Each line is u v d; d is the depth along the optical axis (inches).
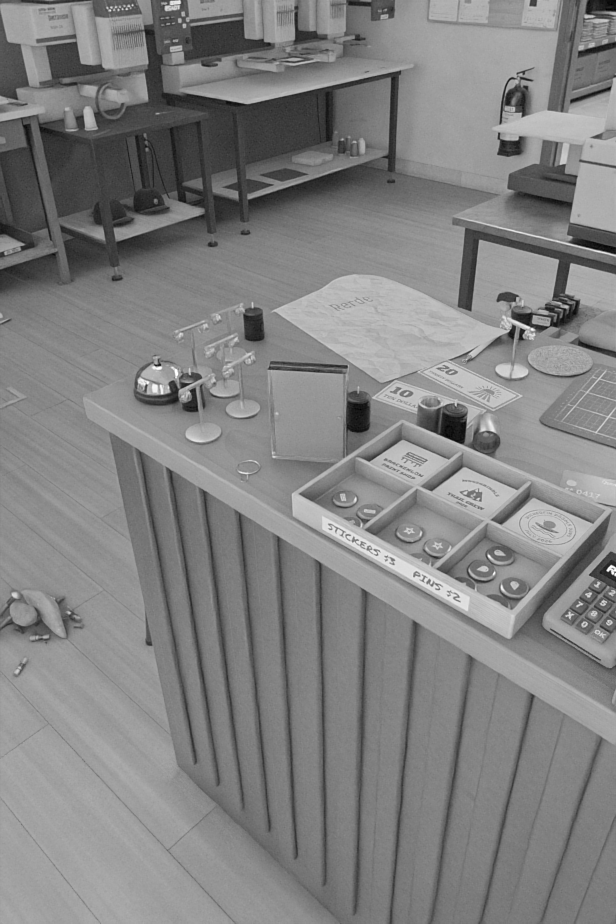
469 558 33.98
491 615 30.48
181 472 42.20
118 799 67.78
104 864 63.14
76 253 179.21
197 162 206.03
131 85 170.84
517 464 40.04
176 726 64.15
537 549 33.26
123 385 47.78
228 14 175.46
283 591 42.59
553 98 187.19
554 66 183.73
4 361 135.92
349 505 37.00
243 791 61.19
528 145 197.19
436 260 170.46
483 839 38.65
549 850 35.15
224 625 49.91
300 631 42.27
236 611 46.70
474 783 37.85
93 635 83.38
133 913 59.98
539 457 40.51
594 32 295.88
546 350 49.82
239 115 171.66
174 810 66.82
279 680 46.78
